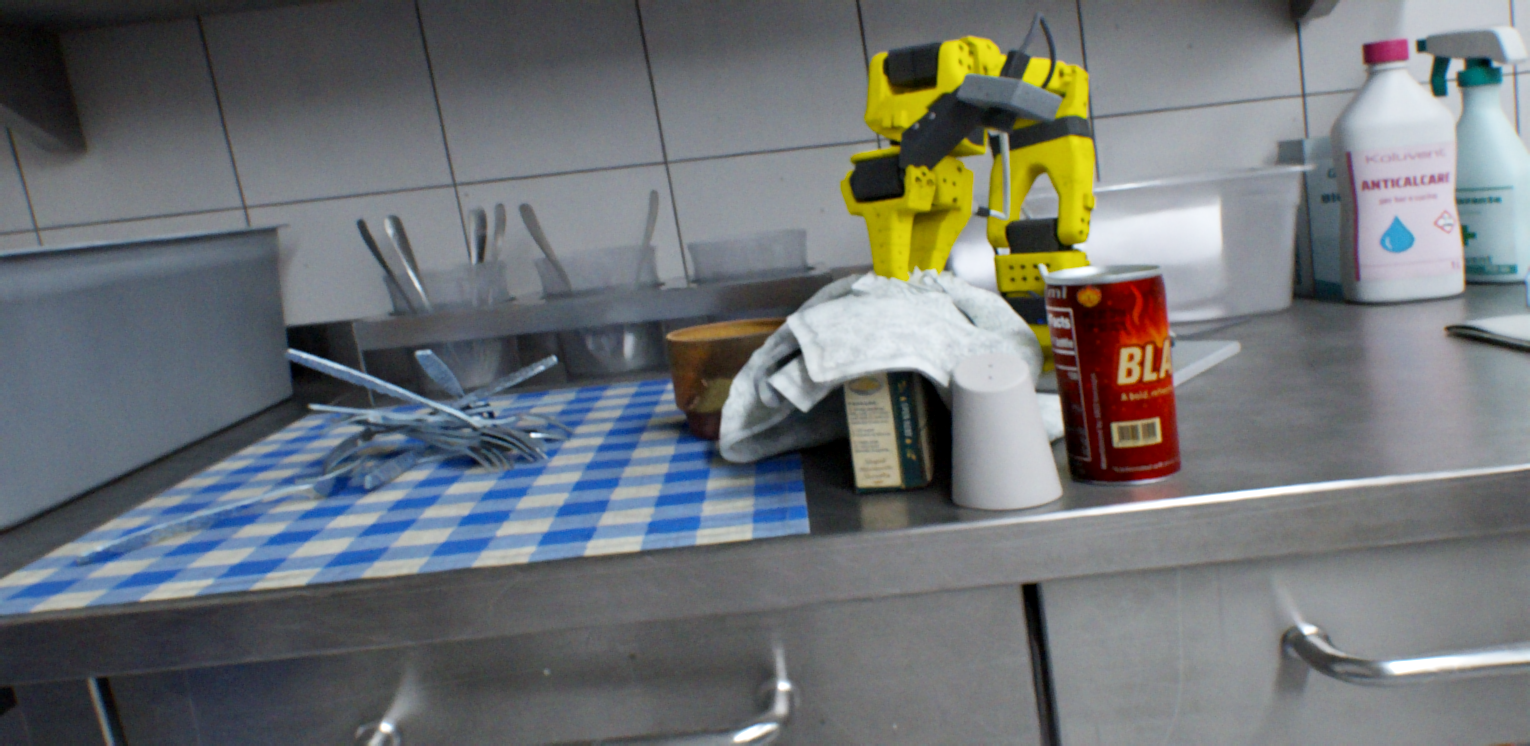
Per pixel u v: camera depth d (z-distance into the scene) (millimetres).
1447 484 546
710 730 552
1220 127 1203
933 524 550
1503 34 1045
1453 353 804
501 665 594
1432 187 1018
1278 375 794
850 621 592
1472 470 546
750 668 596
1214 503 547
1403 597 592
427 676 595
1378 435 619
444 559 572
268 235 1122
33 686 589
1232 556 552
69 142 1160
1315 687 601
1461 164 1090
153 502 764
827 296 694
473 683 596
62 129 1151
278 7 1161
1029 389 561
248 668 593
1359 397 707
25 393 746
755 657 595
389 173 1203
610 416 896
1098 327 562
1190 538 550
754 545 549
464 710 598
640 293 1053
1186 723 604
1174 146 1206
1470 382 715
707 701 599
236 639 554
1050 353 809
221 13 1160
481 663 594
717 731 551
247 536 652
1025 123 810
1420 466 557
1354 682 553
